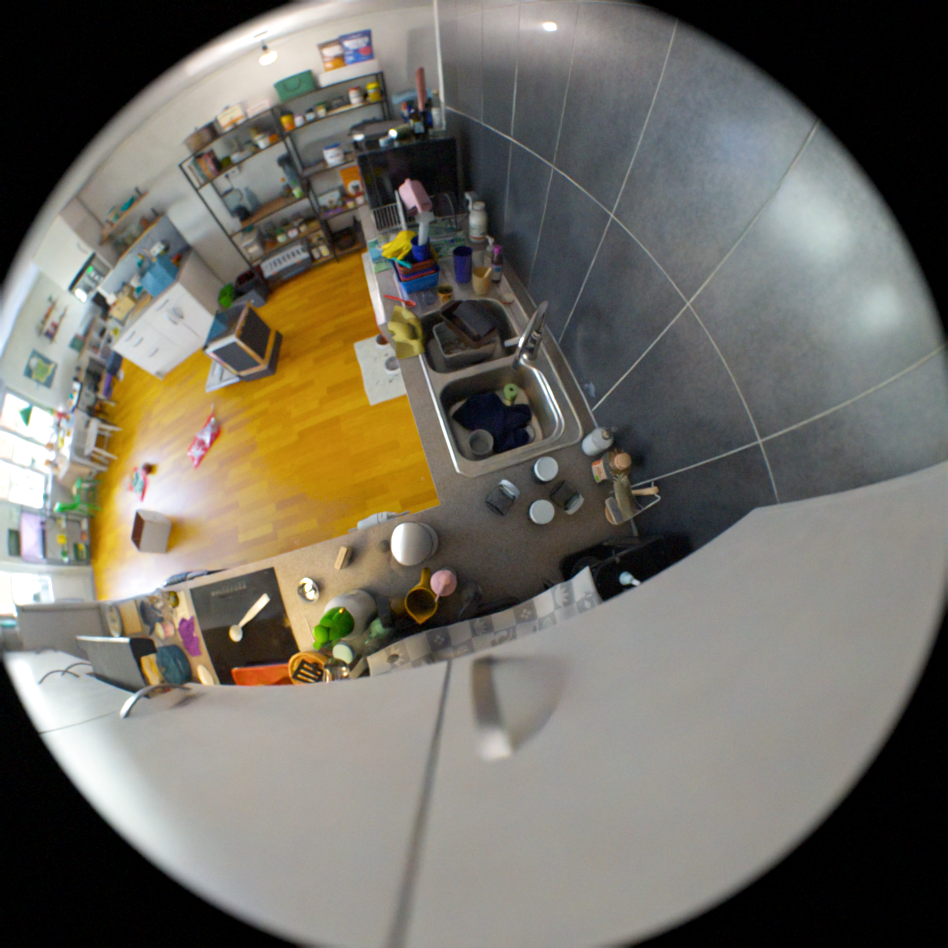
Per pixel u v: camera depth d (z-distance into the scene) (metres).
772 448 0.340
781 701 0.067
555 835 0.067
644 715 0.137
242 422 2.018
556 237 0.741
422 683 0.315
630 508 0.756
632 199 0.397
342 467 1.922
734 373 0.383
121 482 1.954
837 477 0.204
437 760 0.160
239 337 1.584
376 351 2.092
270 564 0.926
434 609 0.793
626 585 0.614
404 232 0.944
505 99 0.452
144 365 1.835
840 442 0.190
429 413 1.025
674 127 0.176
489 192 0.972
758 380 0.333
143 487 1.909
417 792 0.124
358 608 0.756
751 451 0.393
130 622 0.824
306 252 2.067
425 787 0.130
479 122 0.665
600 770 0.106
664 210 0.344
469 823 0.089
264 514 1.865
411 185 0.810
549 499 0.958
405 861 0.060
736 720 0.082
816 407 0.226
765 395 0.327
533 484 0.969
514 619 0.734
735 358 0.368
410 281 1.039
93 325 1.735
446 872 0.051
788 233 0.143
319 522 1.850
